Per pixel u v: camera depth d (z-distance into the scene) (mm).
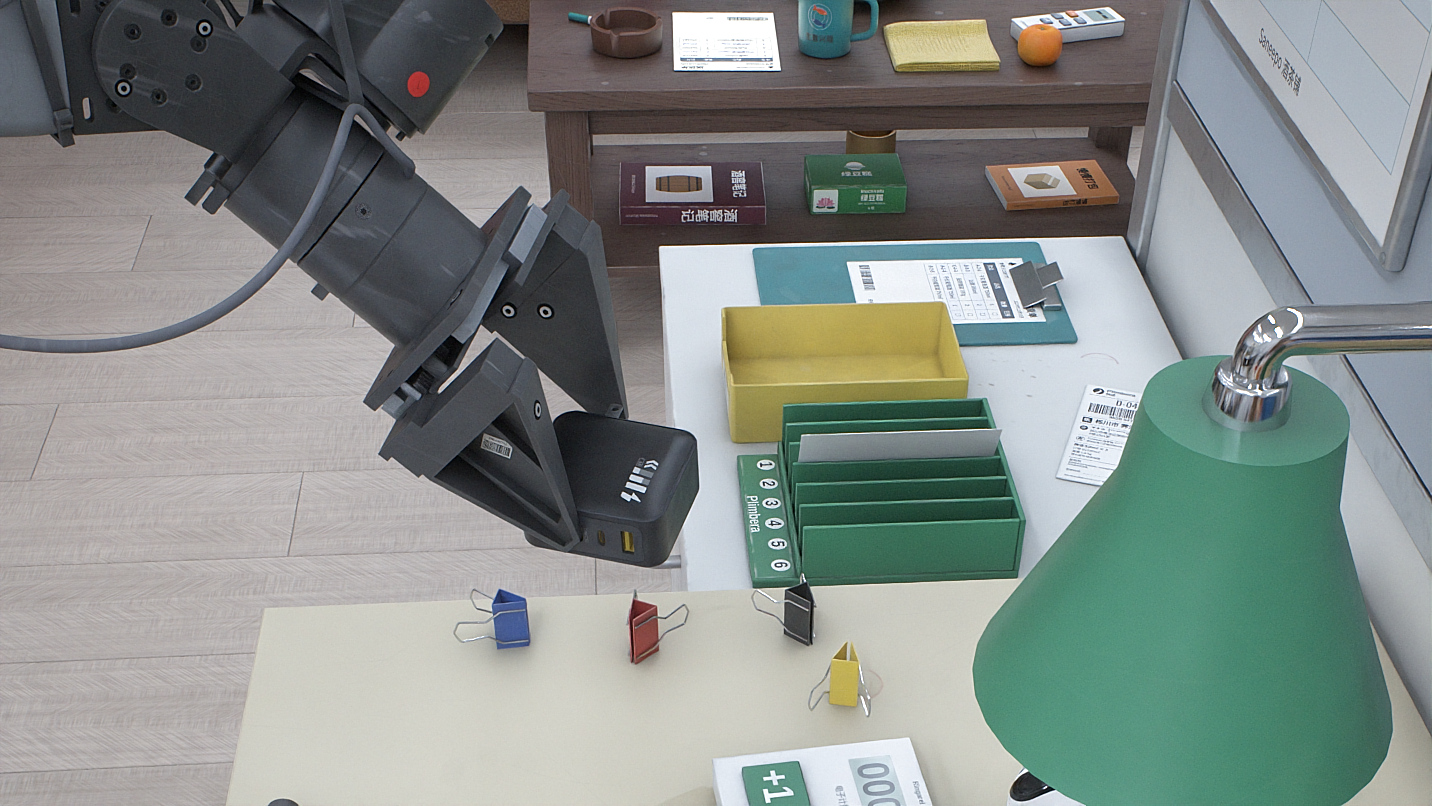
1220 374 500
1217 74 1273
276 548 2309
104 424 2507
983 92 2420
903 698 972
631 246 2638
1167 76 1370
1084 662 535
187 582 2252
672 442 803
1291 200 1145
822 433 1197
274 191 697
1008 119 2492
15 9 597
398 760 925
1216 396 501
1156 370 1345
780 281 1423
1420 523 977
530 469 760
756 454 1234
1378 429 1025
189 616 2203
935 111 2473
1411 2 934
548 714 955
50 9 603
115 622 2191
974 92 2419
